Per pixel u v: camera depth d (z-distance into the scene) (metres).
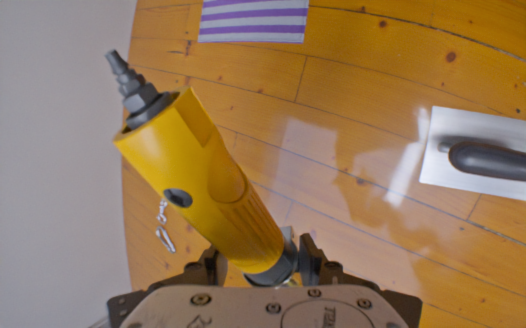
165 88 0.526
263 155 0.418
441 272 0.281
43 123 0.448
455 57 0.233
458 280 0.266
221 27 0.413
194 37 0.453
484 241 0.241
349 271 0.367
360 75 0.307
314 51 0.335
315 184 0.375
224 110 0.445
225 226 0.101
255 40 0.382
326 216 0.374
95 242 0.694
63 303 0.605
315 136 0.361
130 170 0.683
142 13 0.534
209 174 0.089
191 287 0.082
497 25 0.190
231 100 0.432
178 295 0.075
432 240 0.286
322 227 0.381
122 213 0.775
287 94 0.373
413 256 0.304
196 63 0.462
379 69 0.292
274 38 0.363
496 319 0.225
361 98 0.313
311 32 0.331
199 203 0.090
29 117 0.411
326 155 0.357
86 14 0.442
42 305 0.526
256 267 0.126
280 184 0.410
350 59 0.310
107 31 0.510
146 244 0.726
